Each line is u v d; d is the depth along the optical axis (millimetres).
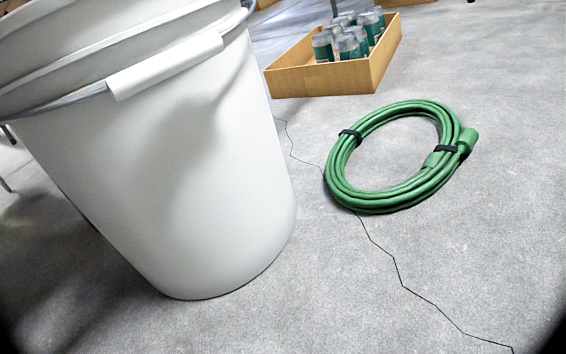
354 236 382
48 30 188
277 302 335
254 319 324
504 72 608
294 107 773
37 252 553
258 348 294
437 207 379
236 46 293
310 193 477
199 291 351
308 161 552
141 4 210
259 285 361
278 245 386
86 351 335
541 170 367
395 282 313
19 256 557
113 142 237
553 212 310
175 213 286
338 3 1974
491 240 314
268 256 374
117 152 242
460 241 327
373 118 564
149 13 215
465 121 510
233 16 291
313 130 643
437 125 526
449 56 758
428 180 397
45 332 373
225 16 276
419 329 264
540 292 246
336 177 455
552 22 754
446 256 318
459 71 673
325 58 827
